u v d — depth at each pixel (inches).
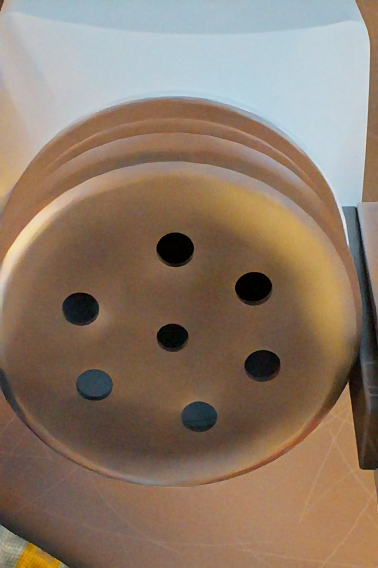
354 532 10.90
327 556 11.01
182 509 10.80
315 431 10.48
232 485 10.70
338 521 10.86
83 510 10.81
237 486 10.70
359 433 6.05
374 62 9.16
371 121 9.35
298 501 10.77
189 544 10.96
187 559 11.02
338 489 10.72
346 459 10.59
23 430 10.47
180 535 10.92
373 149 9.44
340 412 10.40
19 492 10.73
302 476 10.66
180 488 10.71
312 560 11.03
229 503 10.78
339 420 10.43
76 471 10.64
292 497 10.75
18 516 10.83
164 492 10.73
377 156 9.46
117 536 10.92
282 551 10.99
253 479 10.67
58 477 10.66
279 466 10.62
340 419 10.43
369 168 9.50
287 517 10.84
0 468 10.62
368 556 11.01
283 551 10.99
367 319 6.13
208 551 10.99
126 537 10.93
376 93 9.26
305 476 10.66
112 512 10.82
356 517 10.84
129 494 10.74
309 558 11.02
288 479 10.68
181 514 10.82
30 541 10.94
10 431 10.47
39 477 10.66
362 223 6.52
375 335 6.08
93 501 10.77
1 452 10.56
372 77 9.21
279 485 10.70
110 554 11.00
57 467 10.62
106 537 10.92
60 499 10.76
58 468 10.63
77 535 10.92
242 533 10.91
